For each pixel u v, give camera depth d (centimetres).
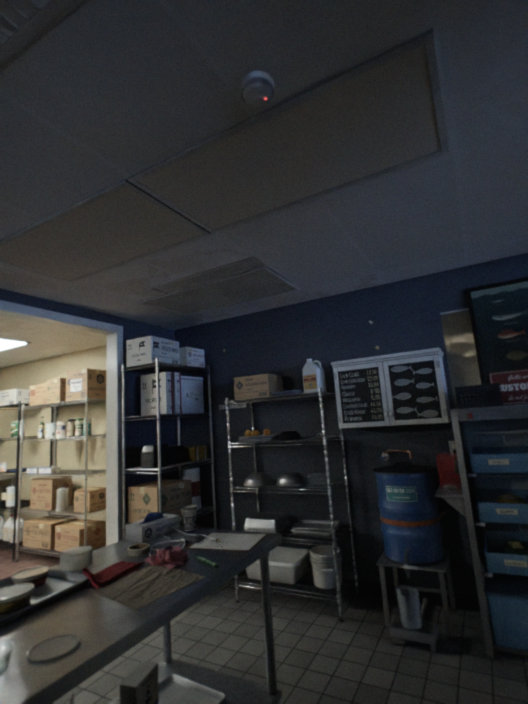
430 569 248.5
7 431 567.0
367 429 321.2
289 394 315.2
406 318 316.9
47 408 528.5
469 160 170.6
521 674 205.0
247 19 103.9
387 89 128.3
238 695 168.3
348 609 285.8
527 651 216.4
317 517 332.5
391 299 324.6
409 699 193.0
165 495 330.9
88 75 116.9
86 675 91.5
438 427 296.1
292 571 296.9
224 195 181.8
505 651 221.0
